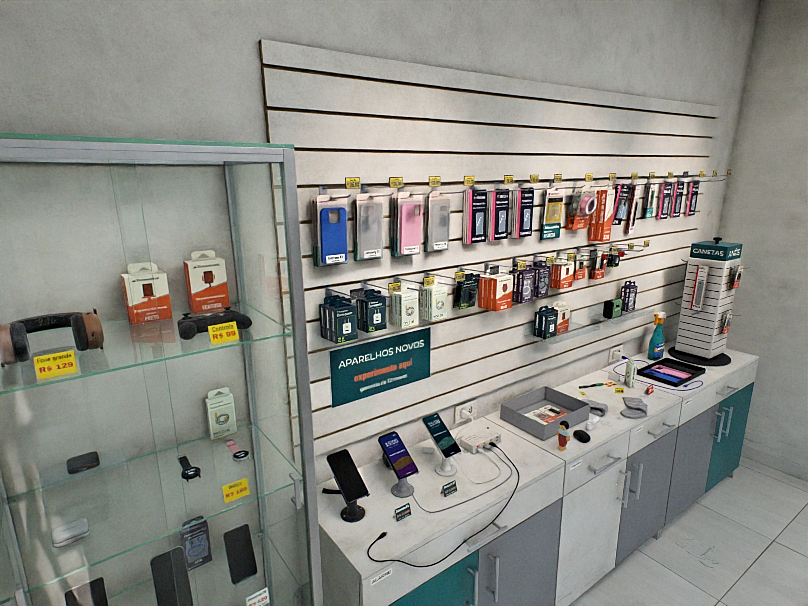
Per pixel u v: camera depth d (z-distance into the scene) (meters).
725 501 2.778
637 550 2.421
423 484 1.653
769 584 2.236
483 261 1.897
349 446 1.709
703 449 2.565
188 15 1.159
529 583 1.803
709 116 2.688
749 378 2.752
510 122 1.820
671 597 2.162
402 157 1.569
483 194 1.769
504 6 1.712
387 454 1.594
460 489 1.626
